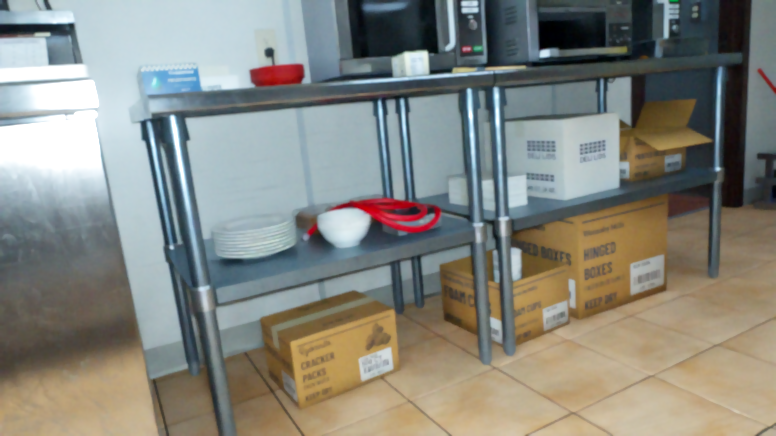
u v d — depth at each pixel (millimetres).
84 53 1585
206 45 1740
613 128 1886
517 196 1797
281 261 1404
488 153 2101
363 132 2045
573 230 1867
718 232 2141
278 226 1444
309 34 1791
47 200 858
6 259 843
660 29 2092
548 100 2461
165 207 1659
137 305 1751
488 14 1753
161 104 1090
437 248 1504
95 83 1609
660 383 1473
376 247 1451
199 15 1718
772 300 1928
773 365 1507
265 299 1954
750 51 3142
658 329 1792
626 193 1846
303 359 1502
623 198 1842
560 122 1768
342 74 1571
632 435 1268
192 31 1715
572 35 1887
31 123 836
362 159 2059
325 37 1648
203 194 1800
